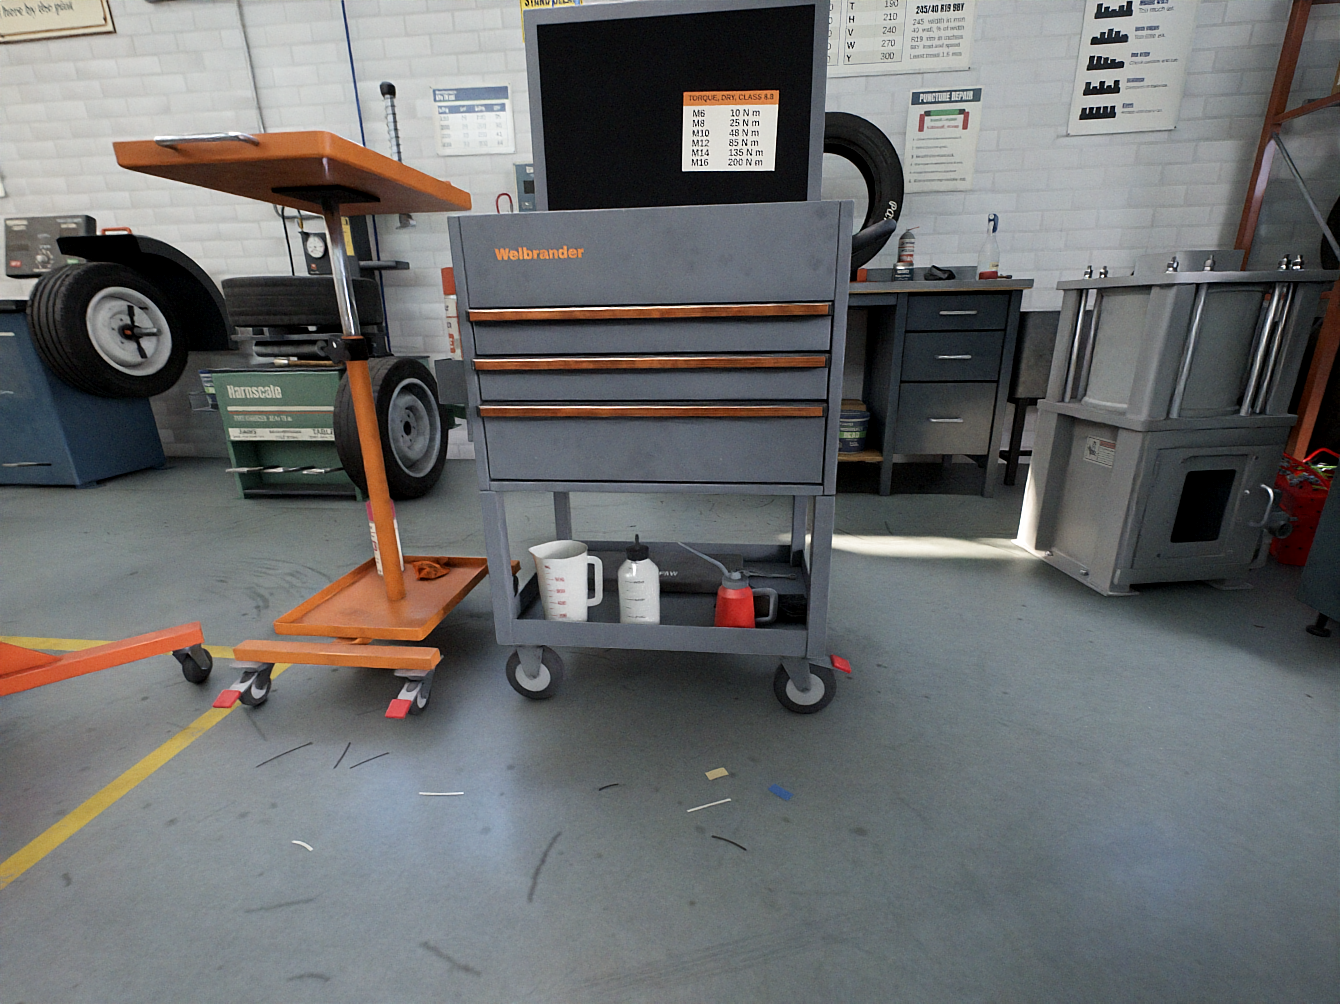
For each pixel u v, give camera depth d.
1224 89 2.638
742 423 1.034
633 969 0.759
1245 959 0.757
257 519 2.528
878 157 2.442
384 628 1.293
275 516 2.563
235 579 1.939
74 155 3.272
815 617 1.125
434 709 1.273
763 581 1.472
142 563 2.083
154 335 2.977
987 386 2.507
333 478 2.872
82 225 3.083
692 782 1.061
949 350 2.481
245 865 0.915
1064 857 0.902
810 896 0.849
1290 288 1.558
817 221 0.927
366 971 0.762
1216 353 1.569
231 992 0.741
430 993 0.736
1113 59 2.644
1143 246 2.849
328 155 0.960
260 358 3.504
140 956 0.786
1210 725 1.180
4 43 3.135
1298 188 2.715
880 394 2.847
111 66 3.116
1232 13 2.558
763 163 1.322
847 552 2.063
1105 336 1.737
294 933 0.811
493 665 1.430
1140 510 1.640
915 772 1.074
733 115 1.304
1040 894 0.846
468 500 2.737
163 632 1.320
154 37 3.052
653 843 0.939
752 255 0.951
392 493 2.668
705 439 1.050
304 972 0.763
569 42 1.302
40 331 2.707
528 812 1.003
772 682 1.344
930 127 2.796
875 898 0.845
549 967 0.763
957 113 2.768
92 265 2.812
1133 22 2.598
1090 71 2.666
